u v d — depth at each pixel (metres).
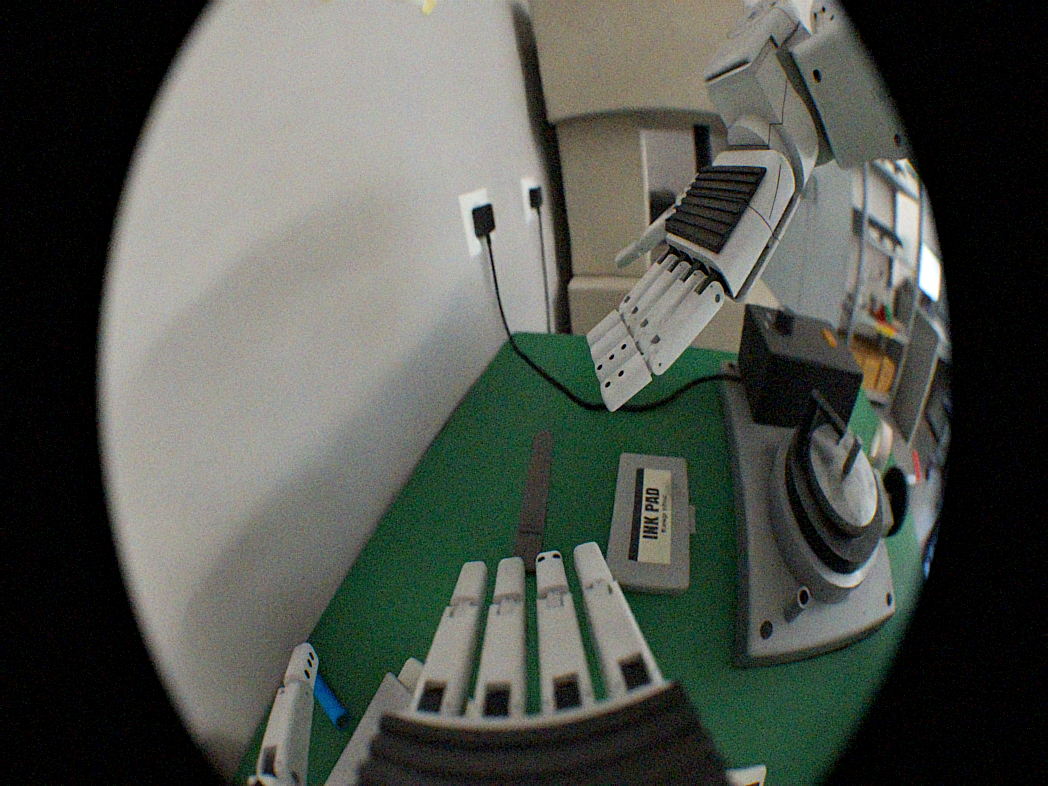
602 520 0.241
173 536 0.058
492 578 0.221
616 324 0.193
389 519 0.281
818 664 0.064
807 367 0.167
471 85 0.360
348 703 0.133
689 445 0.272
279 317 0.173
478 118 0.393
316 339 0.212
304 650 0.075
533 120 0.577
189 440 0.089
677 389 0.339
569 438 0.323
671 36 0.314
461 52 0.321
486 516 0.269
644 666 0.057
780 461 0.162
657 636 0.155
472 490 0.296
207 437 0.107
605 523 0.238
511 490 0.287
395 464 0.318
